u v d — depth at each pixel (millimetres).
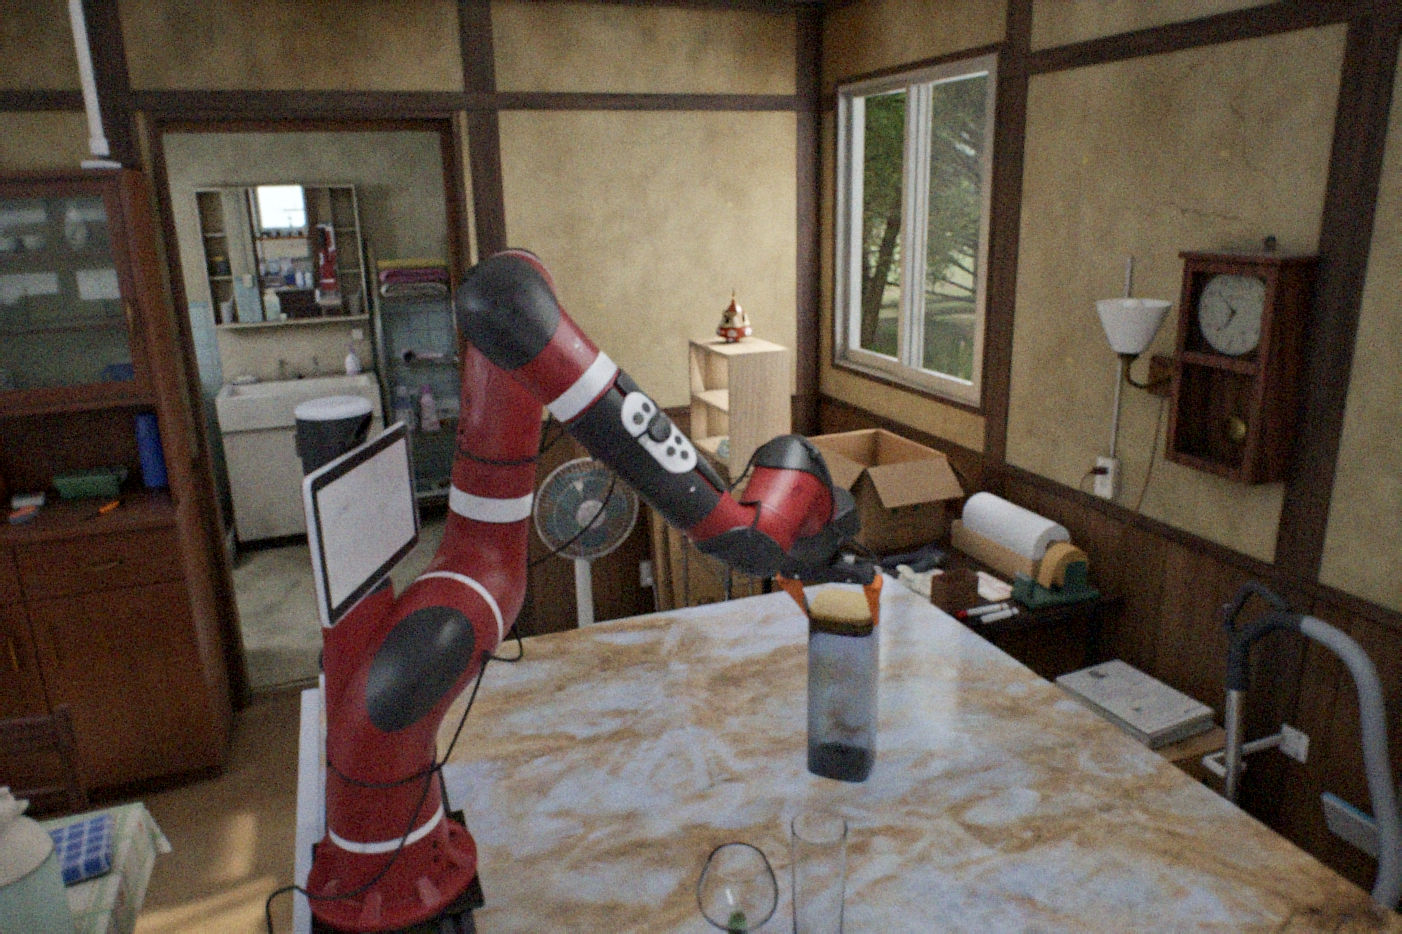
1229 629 1976
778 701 1685
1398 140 1755
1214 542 2249
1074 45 2466
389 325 5471
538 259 1153
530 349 1000
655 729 1607
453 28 3210
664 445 1056
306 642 4016
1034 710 1634
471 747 1566
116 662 2851
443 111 3258
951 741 1549
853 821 1359
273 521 5053
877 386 3594
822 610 1404
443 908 1145
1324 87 1873
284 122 3193
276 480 5009
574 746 1563
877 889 1225
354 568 1039
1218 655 2275
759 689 1728
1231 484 2187
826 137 3731
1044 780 1440
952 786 1432
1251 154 2041
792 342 3948
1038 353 2745
